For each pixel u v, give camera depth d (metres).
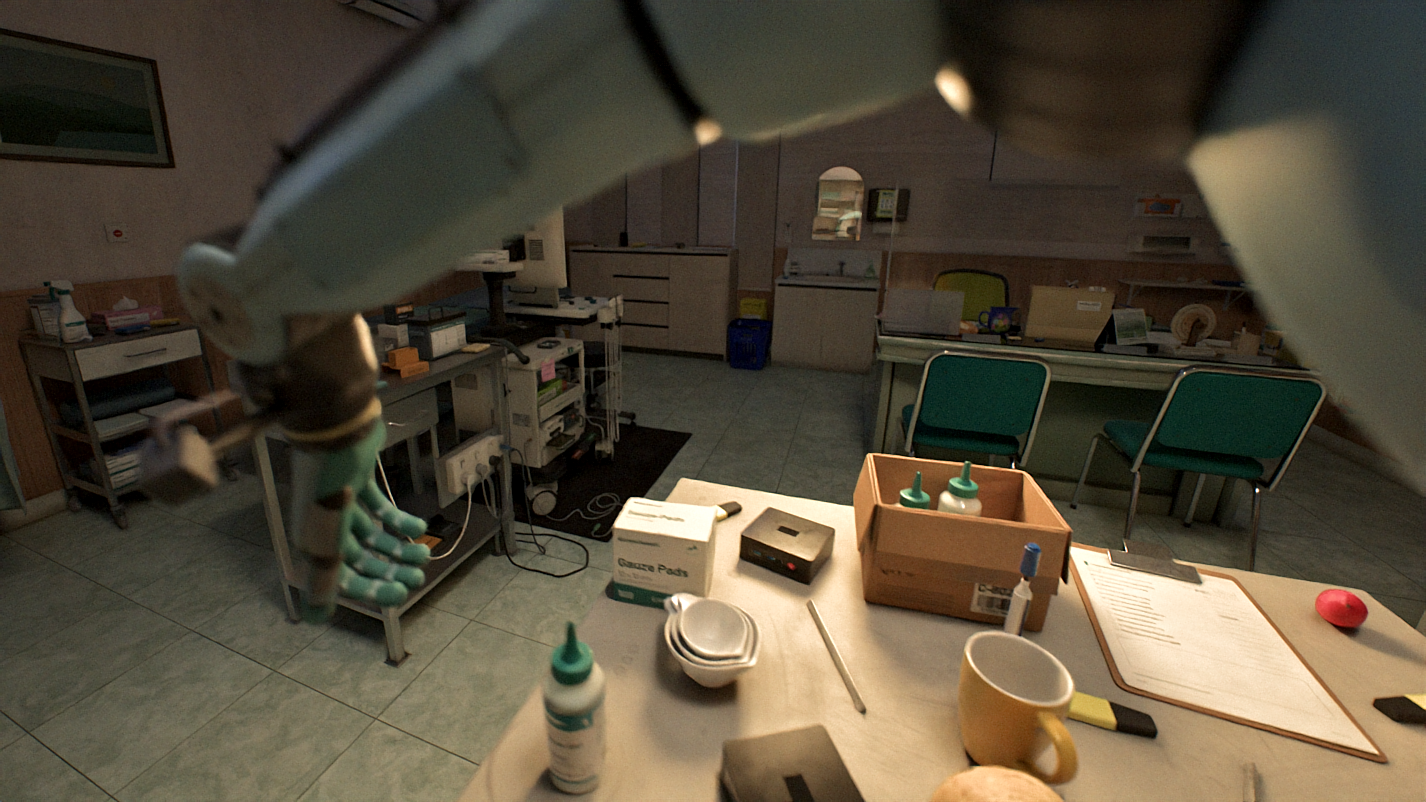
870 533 0.734
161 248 2.579
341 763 1.239
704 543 0.667
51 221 2.181
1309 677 0.570
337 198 0.206
